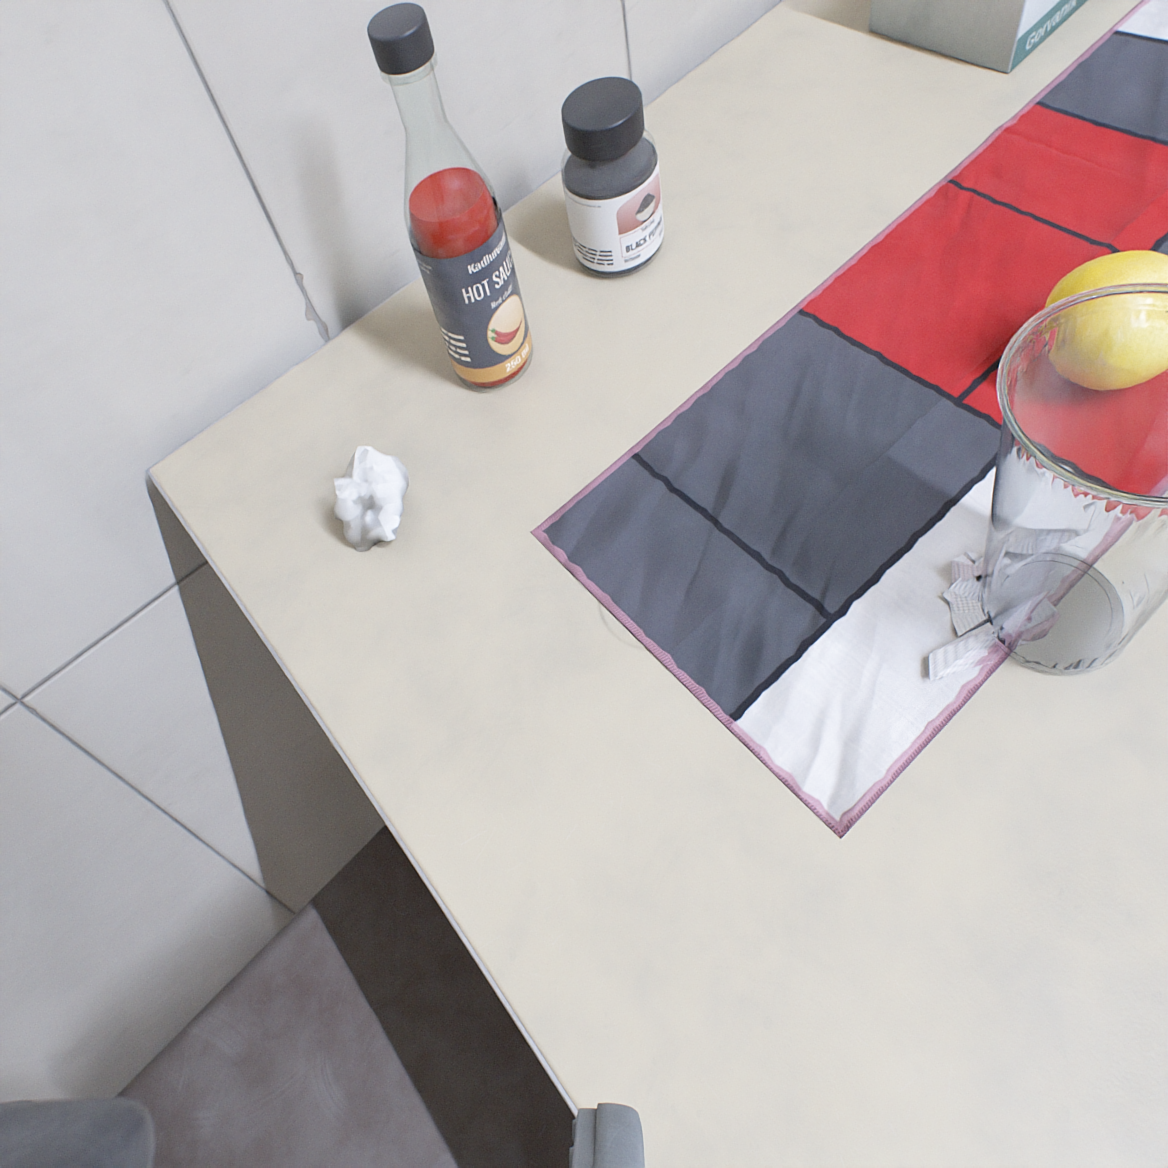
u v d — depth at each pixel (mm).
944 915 363
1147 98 591
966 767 392
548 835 409
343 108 566
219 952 946
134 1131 70
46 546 590
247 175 549
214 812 827
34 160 479
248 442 585
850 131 637
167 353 574
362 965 683
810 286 565
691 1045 355
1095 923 353
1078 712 396
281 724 823
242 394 622
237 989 692
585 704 440
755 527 476
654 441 521
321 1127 631
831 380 520
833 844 384
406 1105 628
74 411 556
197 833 827
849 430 499
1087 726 392
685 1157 336
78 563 610
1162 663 401
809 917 371
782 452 499
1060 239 544
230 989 694
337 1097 639
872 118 640
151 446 599
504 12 604
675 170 653
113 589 637
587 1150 138
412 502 532
